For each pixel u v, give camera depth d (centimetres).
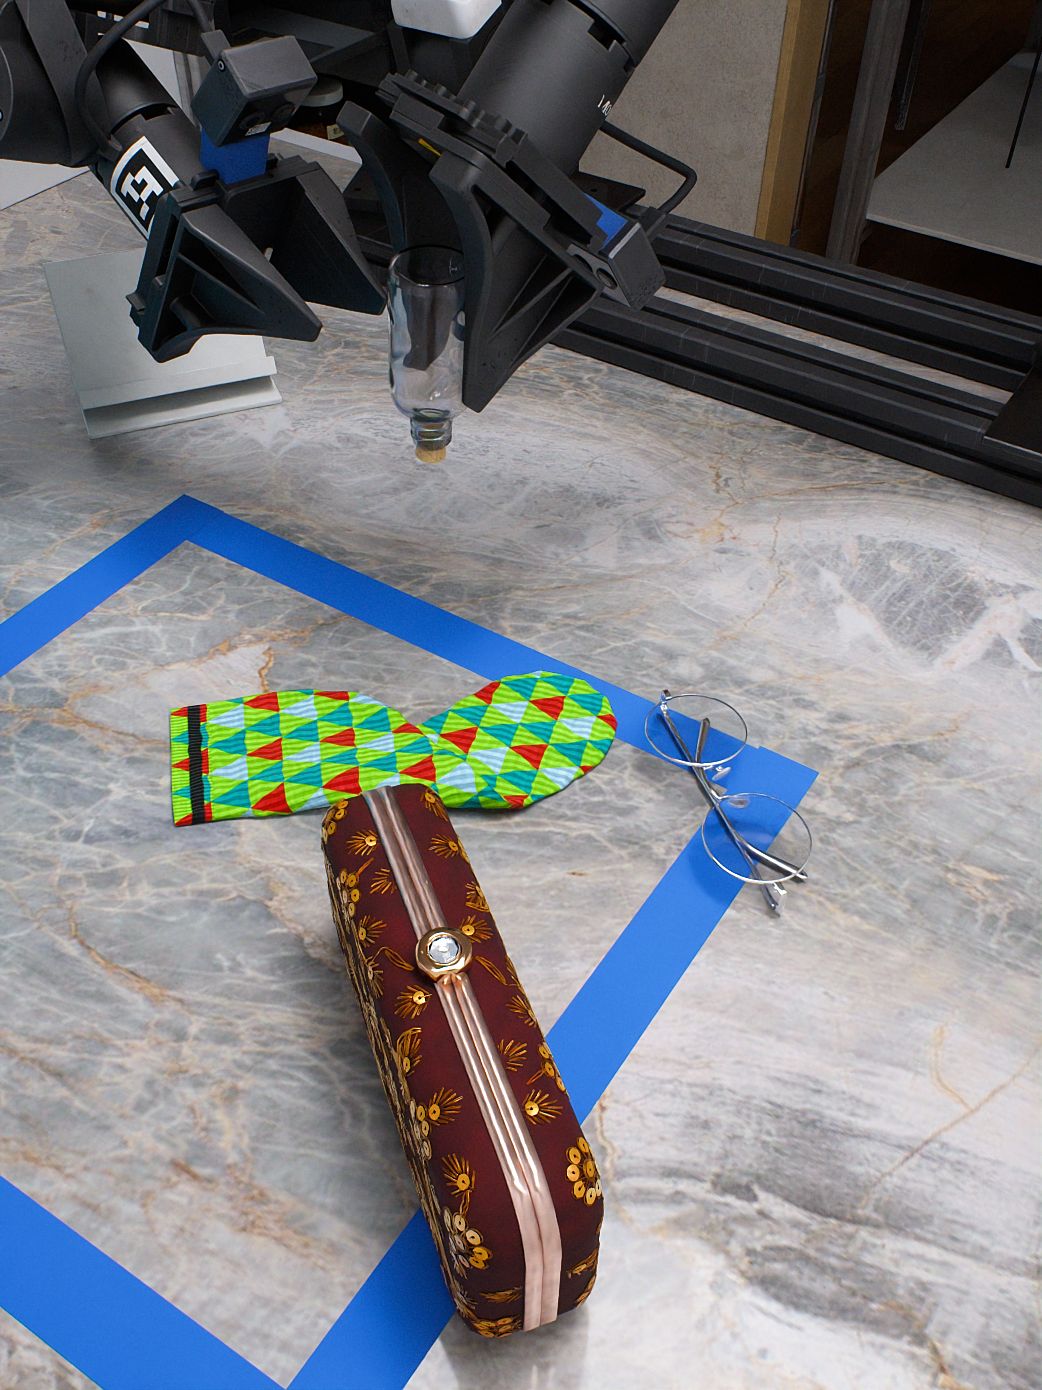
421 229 57.4
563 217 56.9
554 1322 46.0
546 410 88.7
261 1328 45.8
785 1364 45.2
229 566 76.1
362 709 66.8
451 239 58.8
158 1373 44.7
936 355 92.5
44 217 108.8
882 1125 51.6
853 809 63.4
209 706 67.2
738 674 70.1
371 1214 48.7
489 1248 39.4
